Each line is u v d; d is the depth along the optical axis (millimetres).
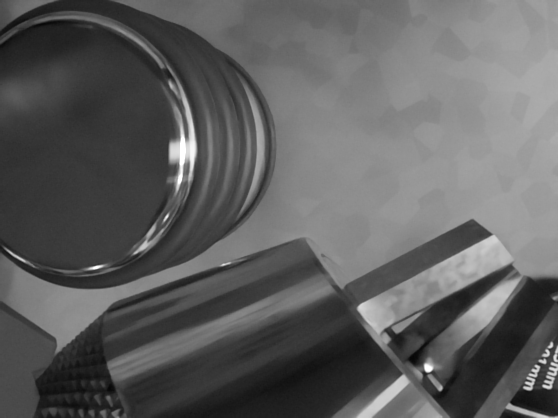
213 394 71
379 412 70
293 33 272
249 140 234
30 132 208
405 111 264
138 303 85
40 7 214
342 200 272
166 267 229
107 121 202
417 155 264
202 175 205
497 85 256
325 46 269
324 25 269
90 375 77
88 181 205
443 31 259
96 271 209
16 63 208
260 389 71
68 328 304
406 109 264
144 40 201
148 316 81
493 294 91
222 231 240
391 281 84
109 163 203
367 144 268
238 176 235
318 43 270
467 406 81
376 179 268
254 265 84
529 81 253
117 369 75
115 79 201
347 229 272
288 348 73
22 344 74
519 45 253
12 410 68
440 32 259
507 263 85
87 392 76
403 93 264
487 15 255
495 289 90
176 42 205
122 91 201
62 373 80
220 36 279
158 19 223
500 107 256
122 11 207
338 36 268
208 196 207
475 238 84
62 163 206
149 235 203
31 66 207
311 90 272
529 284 84
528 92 253
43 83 206
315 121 272
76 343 85
